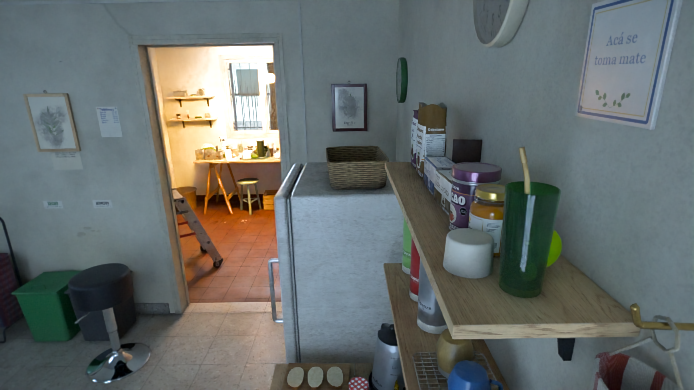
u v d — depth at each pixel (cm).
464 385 72.1
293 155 279.5
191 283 363.9
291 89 265.8
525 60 73.8
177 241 310.1
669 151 41.0
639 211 45.4
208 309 322.5
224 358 266.3
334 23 253.4
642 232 45.0
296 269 150.9
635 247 46.1
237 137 574.5
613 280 50.1
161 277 308.7
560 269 57.3
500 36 78.2
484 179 65.8
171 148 580.5
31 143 276.8
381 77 263.5
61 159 280.0
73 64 260.9
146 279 309.3
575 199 58.2
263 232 479.7
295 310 157.7
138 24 253.6
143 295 313.6
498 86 87.3
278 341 282.4
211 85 553.5
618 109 47.8
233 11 251.3
